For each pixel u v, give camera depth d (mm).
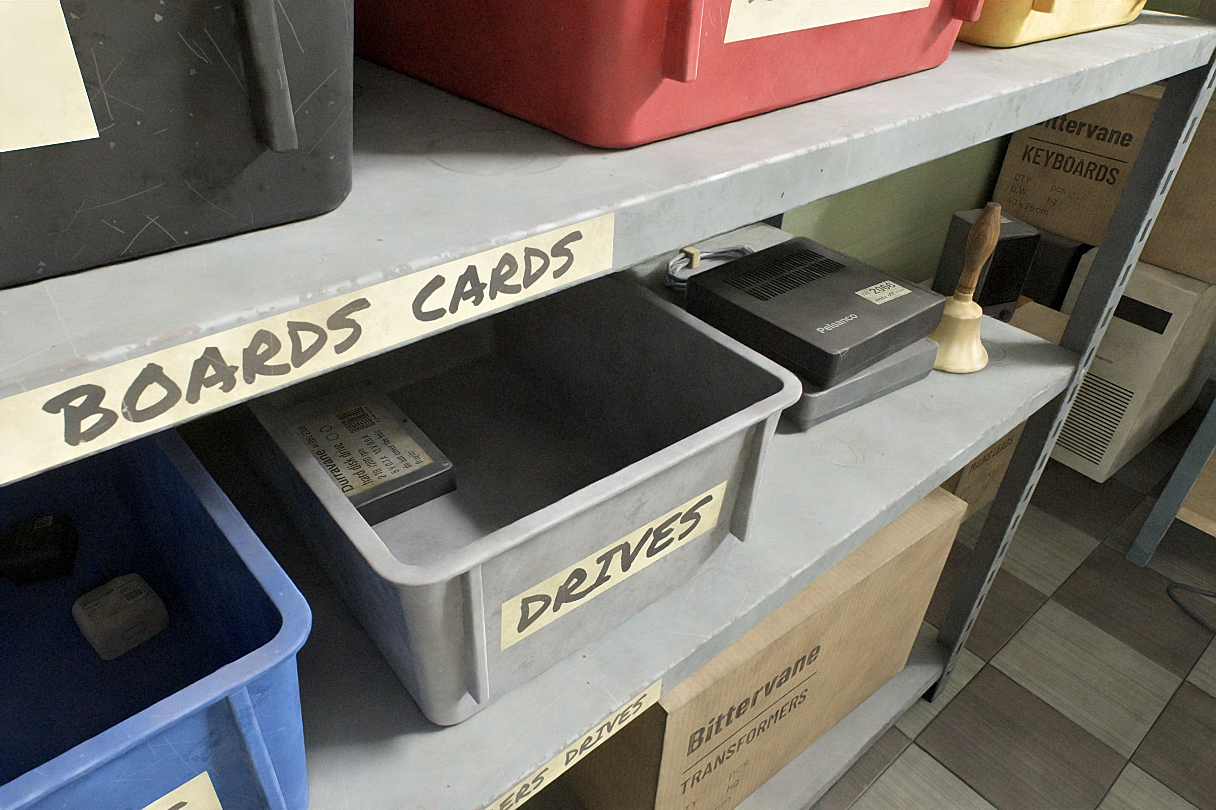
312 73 246
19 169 212
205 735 340
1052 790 1058
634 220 308
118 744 301
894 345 747
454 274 264
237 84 234
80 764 294
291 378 242
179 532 478
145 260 247
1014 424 787
